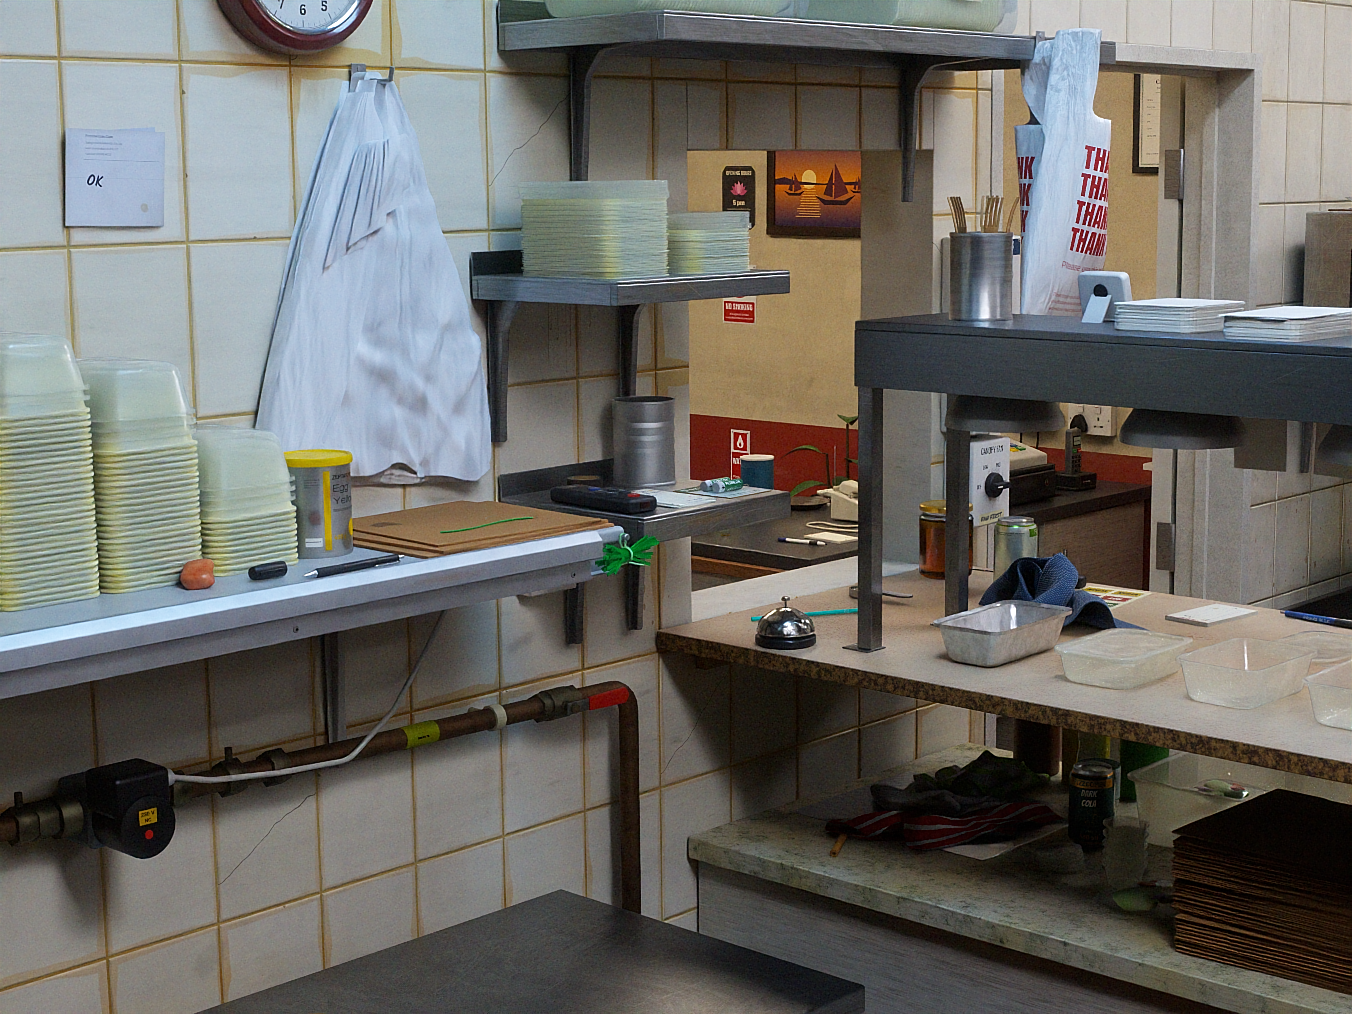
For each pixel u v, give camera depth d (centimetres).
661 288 261.2
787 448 710.3
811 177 687.9
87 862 240.9
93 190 232.4
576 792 297.6
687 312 304.5
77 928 240.8
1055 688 268.9
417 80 264.7
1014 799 331.0
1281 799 278.2
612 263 260.2
